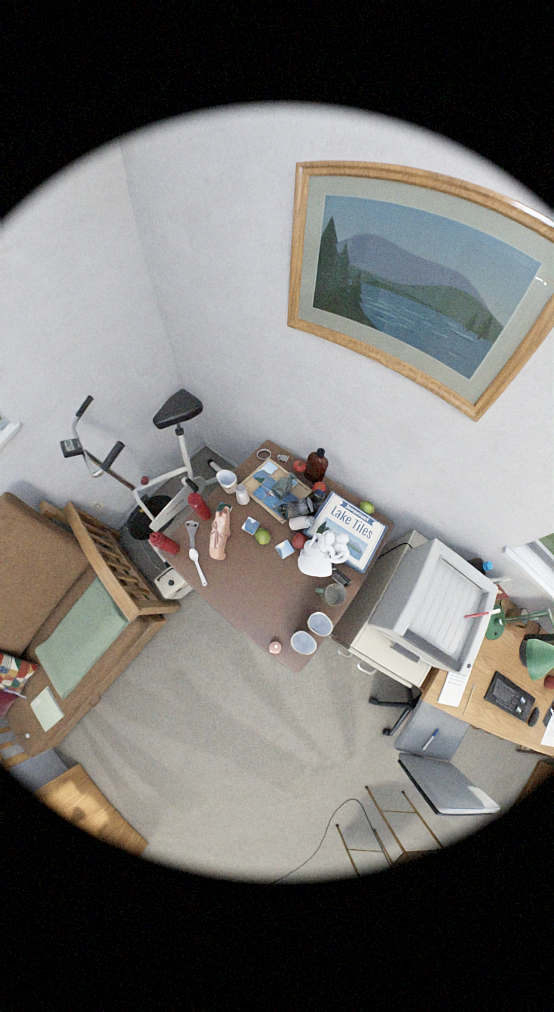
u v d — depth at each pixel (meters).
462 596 0.604
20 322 0.391
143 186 0.298
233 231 0.401
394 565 0.860
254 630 0.724
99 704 0.921
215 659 1.202
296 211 0.286
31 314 0.411
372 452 0.789
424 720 0.677
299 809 0.651
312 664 1.211
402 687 1.105
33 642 0.752
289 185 0.240
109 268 0.540
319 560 0.674
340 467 0.983
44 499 0.894
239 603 0.767
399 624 0.544
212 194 0.306
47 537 0.743
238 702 1.072
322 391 0.731
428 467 0.656
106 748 0.747
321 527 0.865
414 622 0.574
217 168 0.229
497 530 0.588
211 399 1.278
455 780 0.356
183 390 1.026
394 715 1.007
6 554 0.569
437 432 0.548
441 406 0.487
